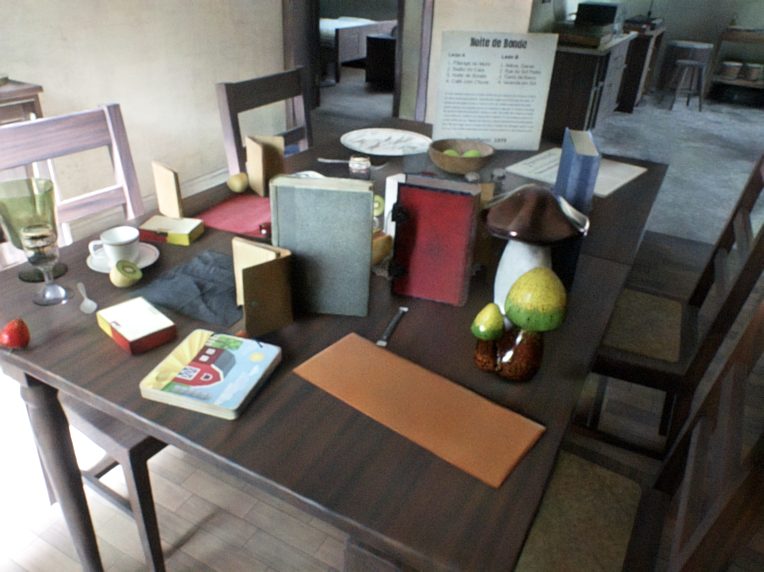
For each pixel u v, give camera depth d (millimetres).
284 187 807
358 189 814
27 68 2345
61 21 2415
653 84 7229
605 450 1742
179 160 3177
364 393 734
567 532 937
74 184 2664
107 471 1331
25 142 1184
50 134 1222
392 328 858
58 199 2204
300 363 786
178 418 684
